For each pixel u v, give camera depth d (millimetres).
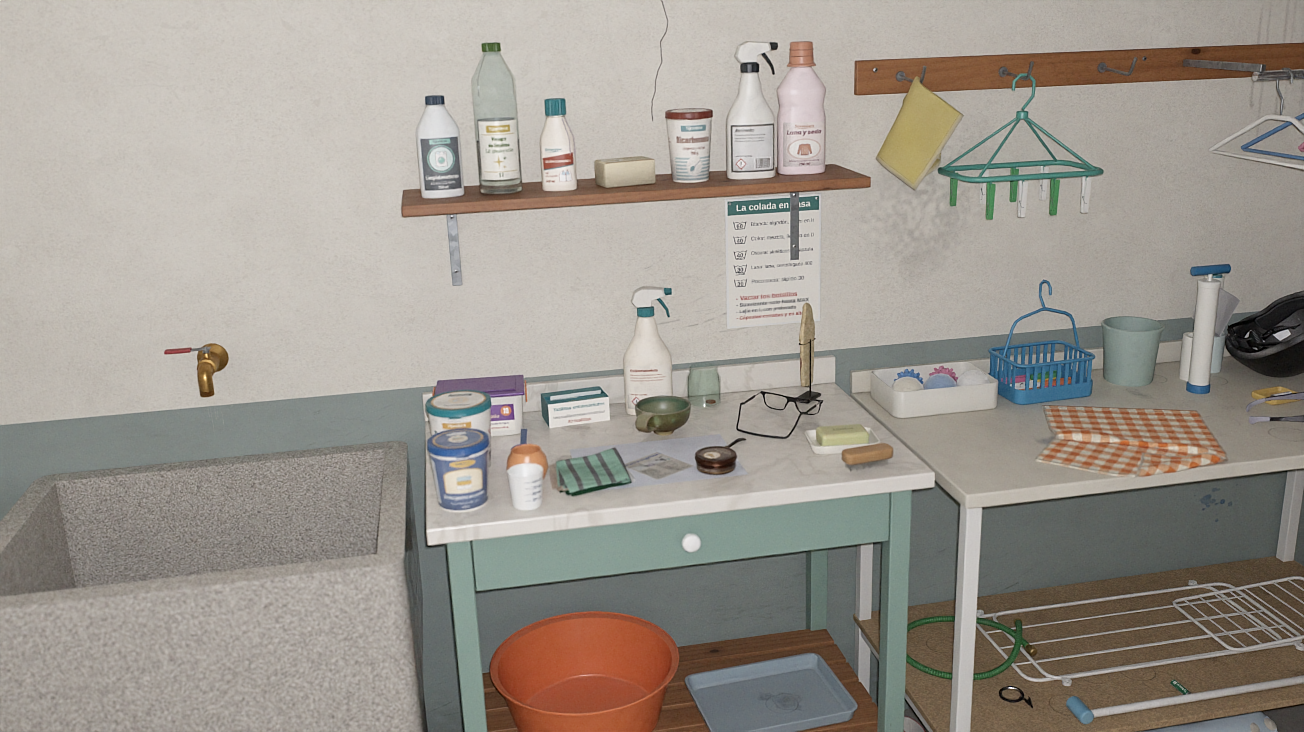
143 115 2142
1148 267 2656
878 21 2371
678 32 2296
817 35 2354
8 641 1776
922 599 2783
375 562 1875
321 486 2356
